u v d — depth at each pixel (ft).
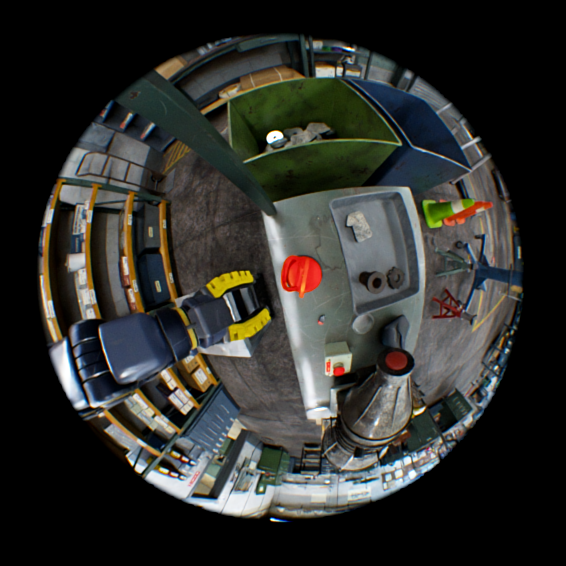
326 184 1.643
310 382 1.518
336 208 1.112
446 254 1.688
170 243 3.789
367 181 1.786
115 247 2.156
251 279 0.571
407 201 0.899
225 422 3.316
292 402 3.876
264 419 4.669
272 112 1.158
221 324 0.255
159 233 3.241
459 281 1.790
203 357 4.394
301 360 1.475
